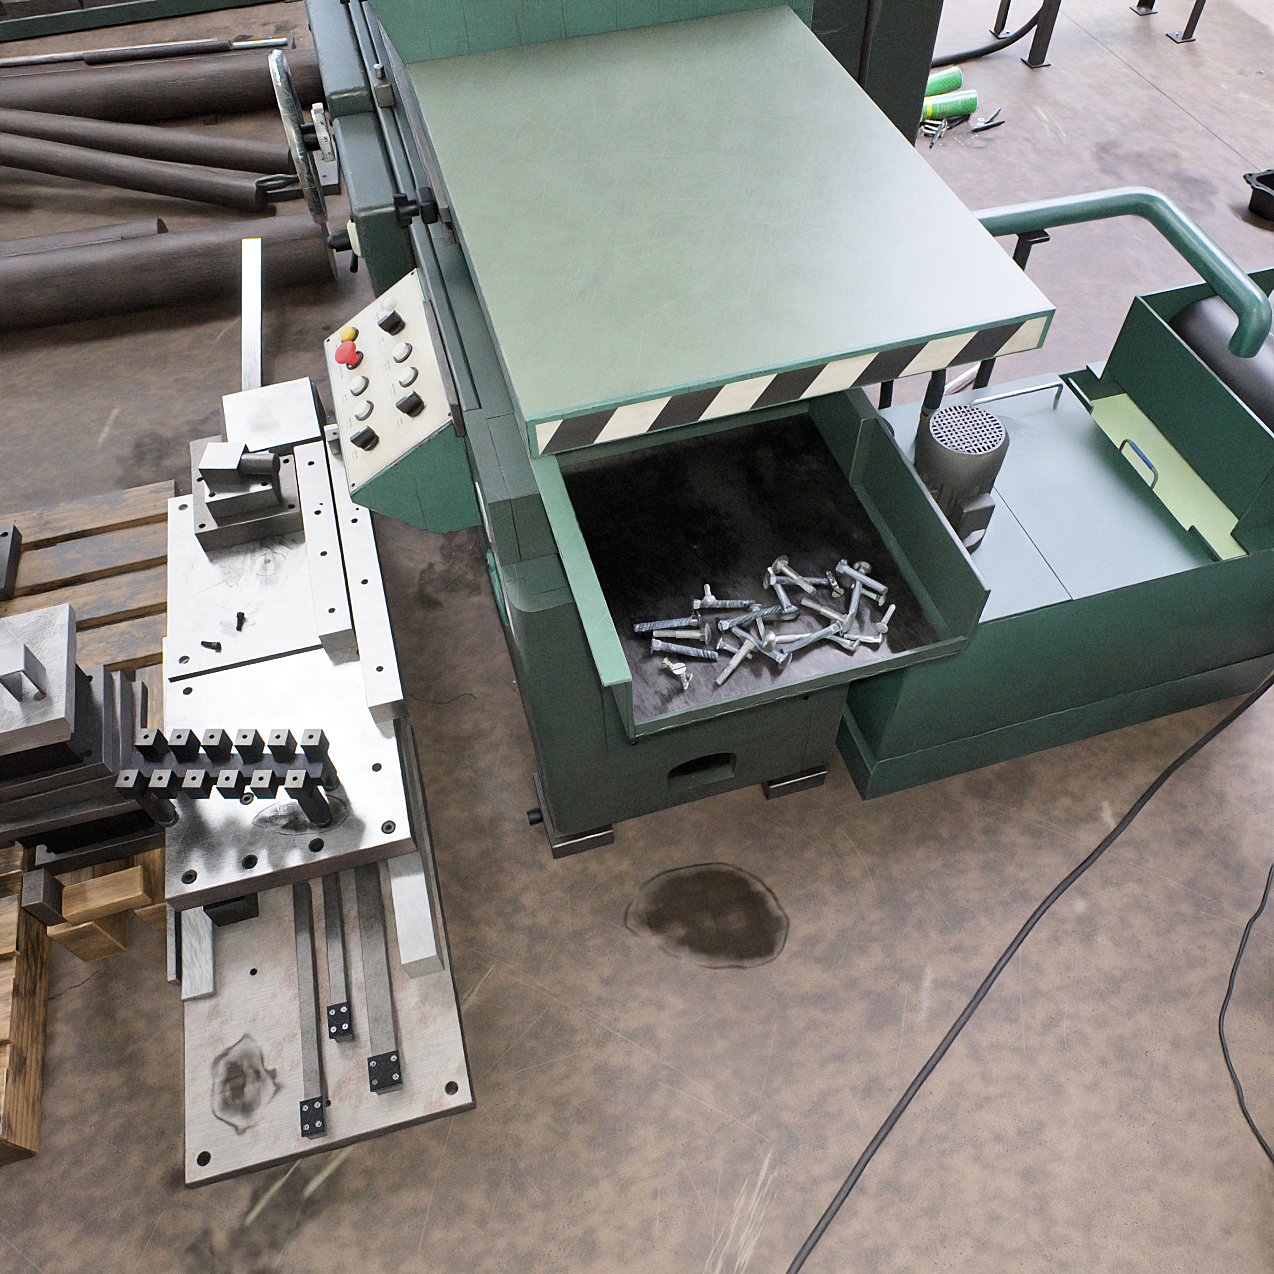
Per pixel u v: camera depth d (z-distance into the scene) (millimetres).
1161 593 1502
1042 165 3016
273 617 1723
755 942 1655
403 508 1465
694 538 1248
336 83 1760
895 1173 1452
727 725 1539
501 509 1162
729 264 1162
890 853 1740
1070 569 1476
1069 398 1692
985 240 1177
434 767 1863
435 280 1403
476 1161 1475
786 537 1245
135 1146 1498
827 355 1061
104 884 1562
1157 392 1590
